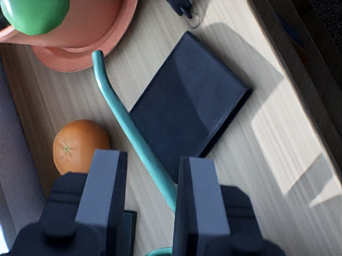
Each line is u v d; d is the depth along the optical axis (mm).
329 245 544
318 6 1592
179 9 645
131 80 678
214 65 611
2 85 787
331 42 1484
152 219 640
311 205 558
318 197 556
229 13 629
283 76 590
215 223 99
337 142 843
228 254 87
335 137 846
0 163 702
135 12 688
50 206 109
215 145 616
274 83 594
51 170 716
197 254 96
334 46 1479
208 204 106
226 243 90
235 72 617
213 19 638
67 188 117
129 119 522
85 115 702
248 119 602
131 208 654
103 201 103
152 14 677
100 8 652
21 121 751
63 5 499
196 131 610
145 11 682
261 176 587
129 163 664
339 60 1468
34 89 748
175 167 617
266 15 925
